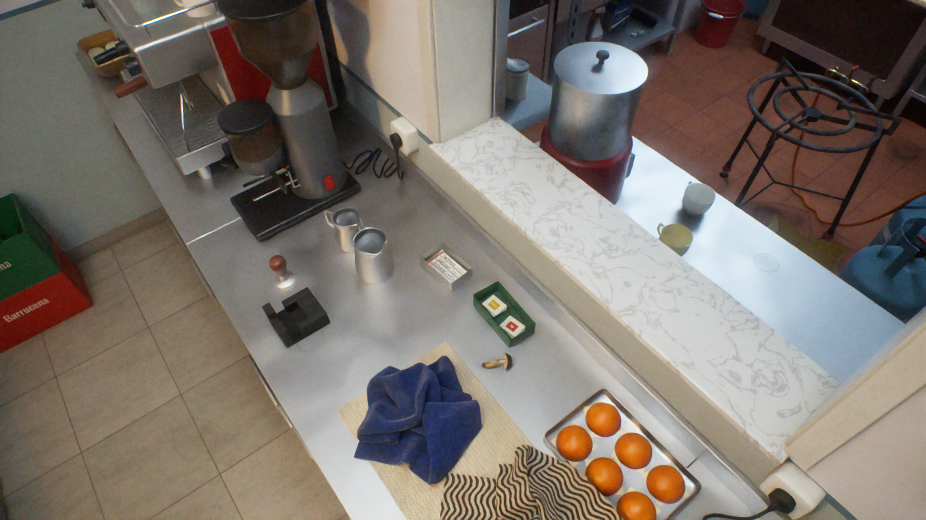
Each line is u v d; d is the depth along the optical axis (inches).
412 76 52.35
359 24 55.94
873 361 30.18
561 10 107.03
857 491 32.61
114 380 89.24
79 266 103.76
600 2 112.48
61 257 96.15
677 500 41.76
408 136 57.17
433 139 54.35
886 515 31.63
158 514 76.58
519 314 52.36
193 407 86.29
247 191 61.55
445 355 49.98
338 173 60.33
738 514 41.50
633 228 47.38
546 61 114.97
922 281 77.77
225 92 59.82
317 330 51.79
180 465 80.76
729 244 58.54
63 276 91.01
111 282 101.35
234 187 63.68
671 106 130.52
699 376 38.93
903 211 89.15
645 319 41.85
